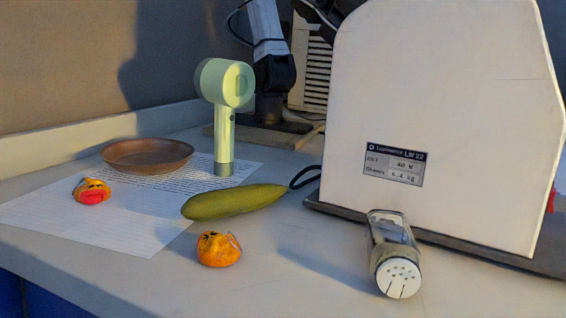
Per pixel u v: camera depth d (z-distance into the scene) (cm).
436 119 45.1
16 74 61.0
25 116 63.2
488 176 43.9
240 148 81.3
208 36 96.2
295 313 36.4
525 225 43.4
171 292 38.2
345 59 48.4
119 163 62.0
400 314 37.2
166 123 86.7
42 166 64.9
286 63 87.9
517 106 41.2
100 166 67.5
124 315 37.6
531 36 39.4
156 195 58.0
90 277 39.7
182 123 91.0
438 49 43.4
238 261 43.5
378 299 39.0
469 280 42.9
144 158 71.0
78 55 68.8
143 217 51.6
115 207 53.8
